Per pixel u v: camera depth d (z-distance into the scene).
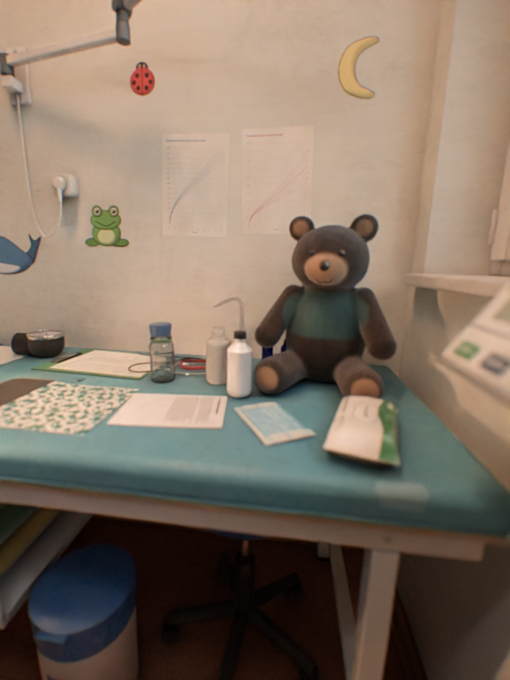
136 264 1.107
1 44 1.032
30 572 0.745
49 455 0.518
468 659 0.604
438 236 0.881
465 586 0.632
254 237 1.041
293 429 0.597
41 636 0.612
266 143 0.985
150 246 1.090
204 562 1.107
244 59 0.952
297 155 0.980
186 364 0.965
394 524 0.470
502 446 0.547
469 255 0.880
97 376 0.859
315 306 0.792
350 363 0.748
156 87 0.997
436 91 0.875
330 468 0.491
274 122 0.973
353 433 0.503
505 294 0.384
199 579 1.047
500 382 0.306
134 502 0.530
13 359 0.978
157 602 0.972
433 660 0.737
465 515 0.441
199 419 0.634
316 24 0.913
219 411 0.671
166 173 1.039
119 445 0.540
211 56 0.962
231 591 0.916
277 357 0.775
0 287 1.189
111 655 0.676
